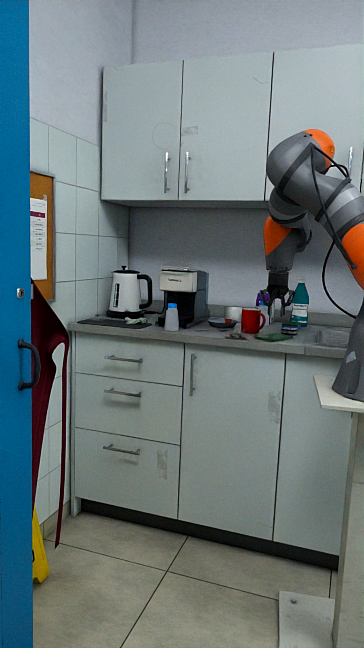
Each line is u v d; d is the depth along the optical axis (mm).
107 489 2199
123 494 2175
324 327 2280
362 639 1506
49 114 1904
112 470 2178
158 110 2155
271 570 1955
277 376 1884
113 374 2115
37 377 1028
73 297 2165
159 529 2209
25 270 1028
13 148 961
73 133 2070
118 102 2210
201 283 2224
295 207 1604
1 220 946
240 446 1969
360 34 2165
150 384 2064
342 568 1509
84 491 2241
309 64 1934
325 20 2203
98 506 2303
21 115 975
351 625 1506
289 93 1972
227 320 2212
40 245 1886
